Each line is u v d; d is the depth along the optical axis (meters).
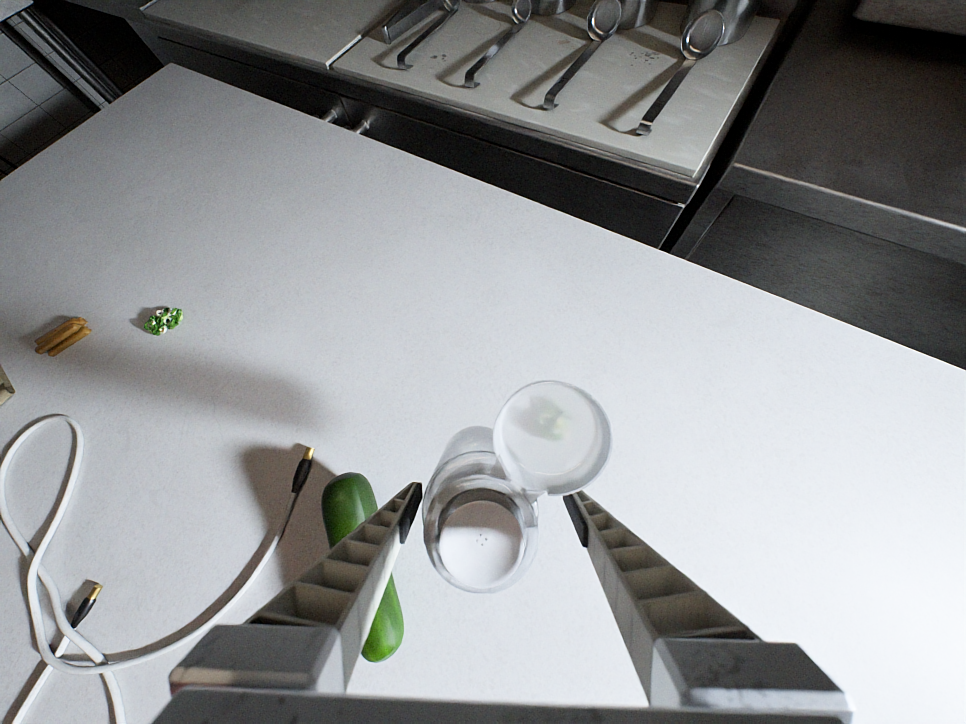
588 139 0.457
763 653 0.062
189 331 0.427
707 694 0.055
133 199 0.548
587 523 0.113
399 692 0.263
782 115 0.432
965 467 0.279
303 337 0.404
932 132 0.395
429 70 0.562
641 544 0.100
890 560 0.261
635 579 0.087
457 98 0.523
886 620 0.247
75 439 0.383
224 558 0.316
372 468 0.333
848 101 0.430
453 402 0.351
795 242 0.470
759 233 0.488
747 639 0.069
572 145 0.470
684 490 0.296
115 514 0.344
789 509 0.282
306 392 0.374
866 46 0.468
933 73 0.433
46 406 0.406
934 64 0.439
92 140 0.635
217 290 0.449
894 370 0.315
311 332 0.405
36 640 0.299
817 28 0.495
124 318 0.448
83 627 0.305
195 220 0.510
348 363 0.383
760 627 0.254
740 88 0.461
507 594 0.280
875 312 0.487
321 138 0.556
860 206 0.374
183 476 0.352
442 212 0.459
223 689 0.051
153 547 0.327
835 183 0.381
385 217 0.467
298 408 0.368
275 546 0.312
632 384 0.338
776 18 0.527
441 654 0.269
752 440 0.306
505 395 0.348
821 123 0.420
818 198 0.390
